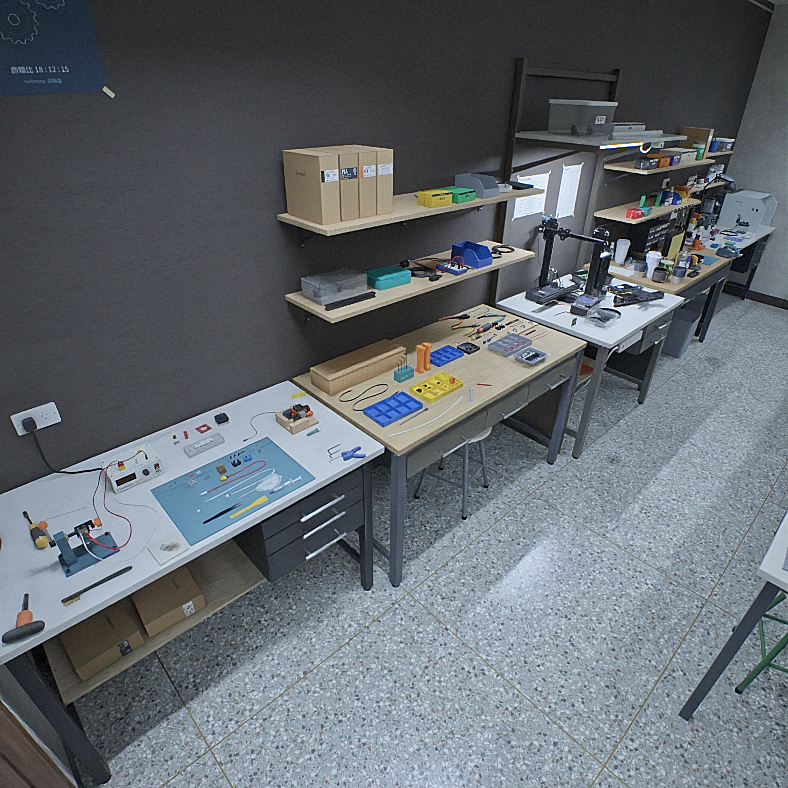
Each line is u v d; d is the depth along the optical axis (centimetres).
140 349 161.2
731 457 289.5
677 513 250.4
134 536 135.0
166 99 137.3
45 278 134.6
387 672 180.4
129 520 140.0
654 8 286.3
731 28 370.8
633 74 298.9
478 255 231.9
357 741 160.3
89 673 157.6
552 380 235.7
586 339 251.2
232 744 158.4
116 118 130.9
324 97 169.6
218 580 192.9
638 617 200.2
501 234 265.4
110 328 152.1
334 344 219.4
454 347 231.5
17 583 120.7
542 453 290.9
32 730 122.1
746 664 182.4
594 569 220.7
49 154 124.0
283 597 206.5
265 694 172.5
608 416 324.6
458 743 160.1
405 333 249.1
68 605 116.2
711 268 352.3
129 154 136.7
